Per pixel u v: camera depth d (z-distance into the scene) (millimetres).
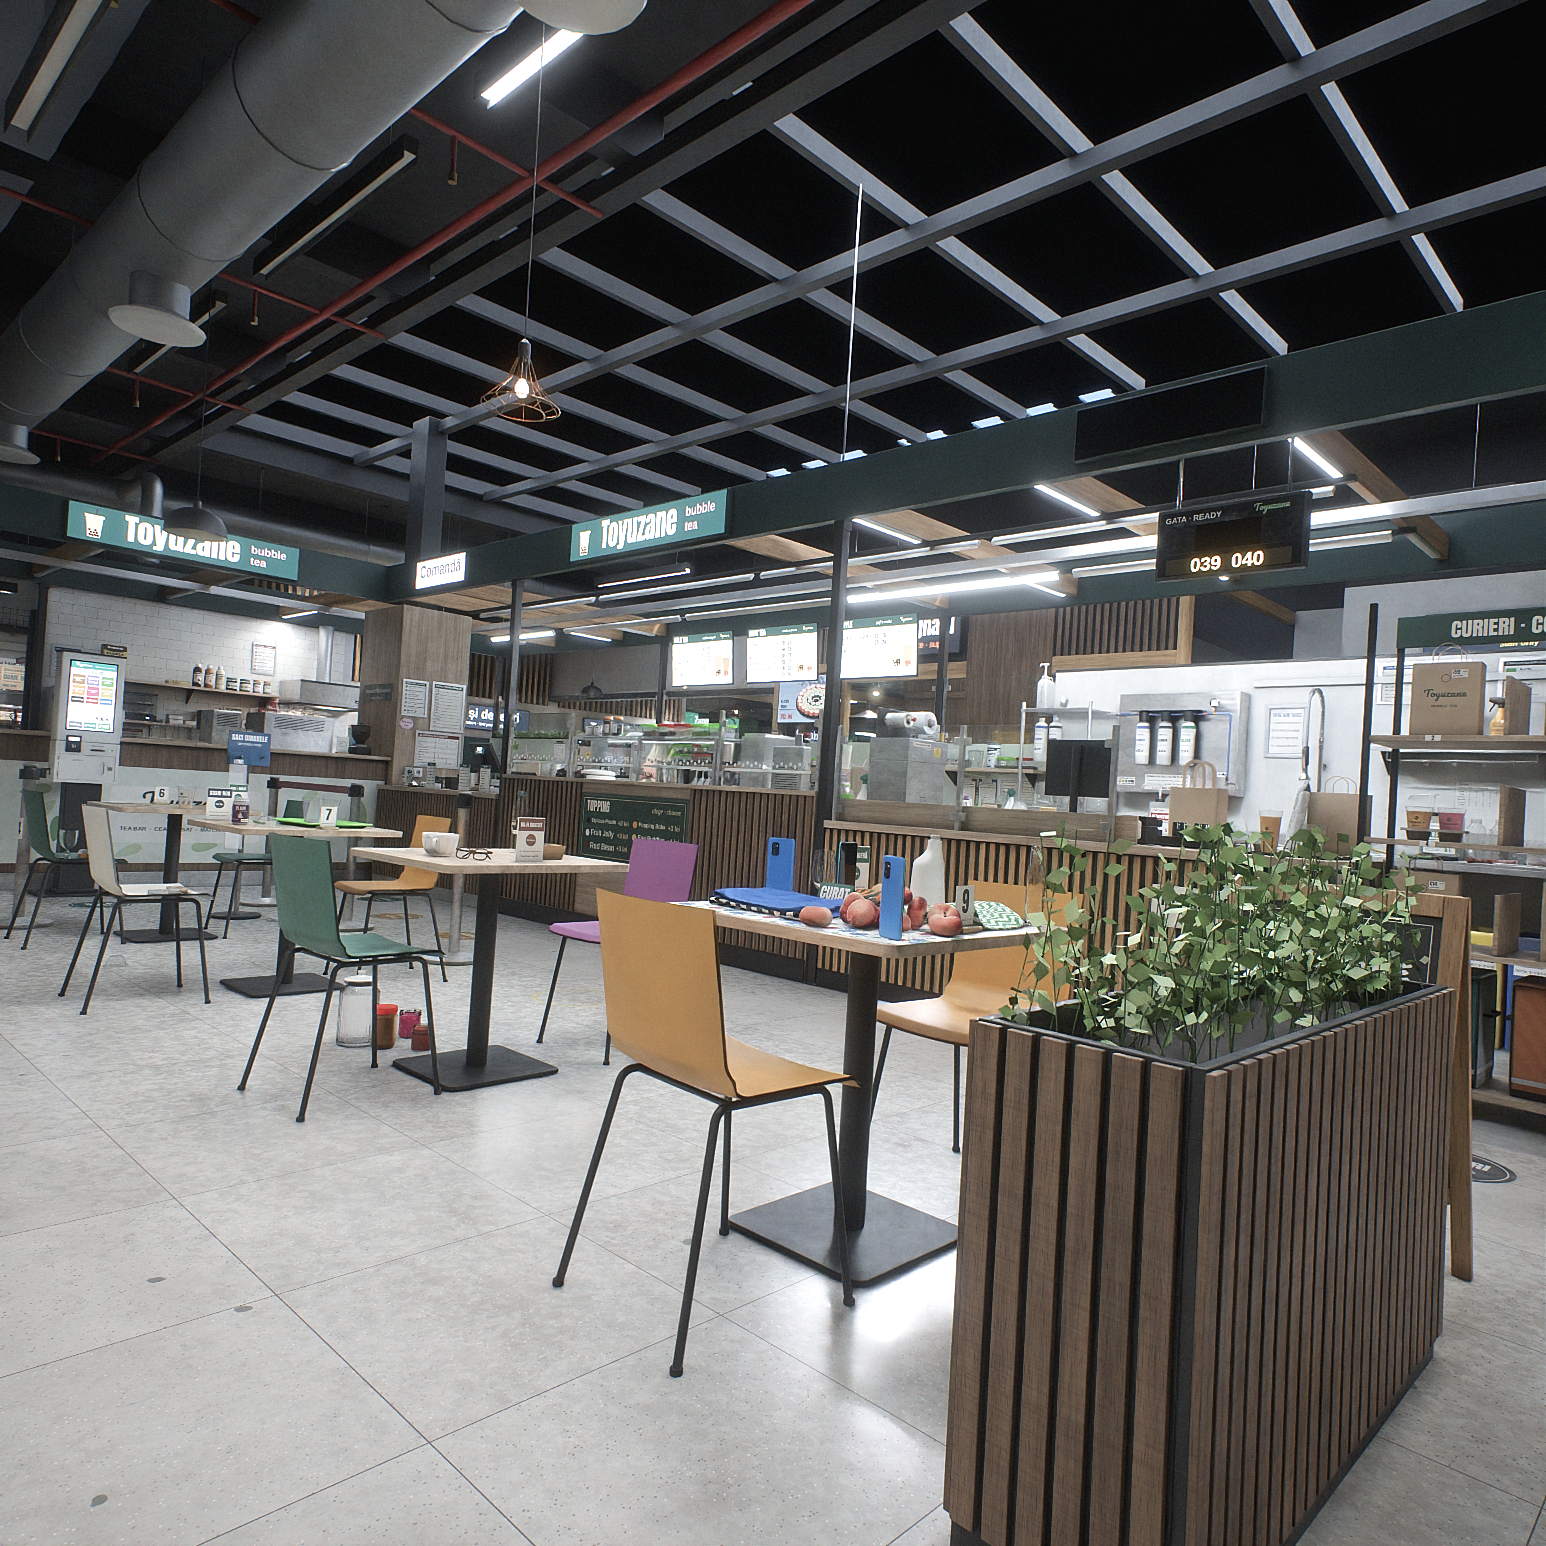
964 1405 1421
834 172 5656
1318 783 6309
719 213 6373
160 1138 2808
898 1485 1568
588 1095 3407
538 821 3472
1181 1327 1239
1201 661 9884
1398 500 5276
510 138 5586
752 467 11104
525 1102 3293
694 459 11050
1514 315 3624
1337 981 1762
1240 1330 1301
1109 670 7361
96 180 5710
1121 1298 1279
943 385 8719
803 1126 3224
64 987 4379
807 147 5469
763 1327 1998
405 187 6117
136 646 10287
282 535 11776
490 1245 2275
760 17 3931
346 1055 3715
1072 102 5211
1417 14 4339
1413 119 5216
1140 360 8034
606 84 5001
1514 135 5301
